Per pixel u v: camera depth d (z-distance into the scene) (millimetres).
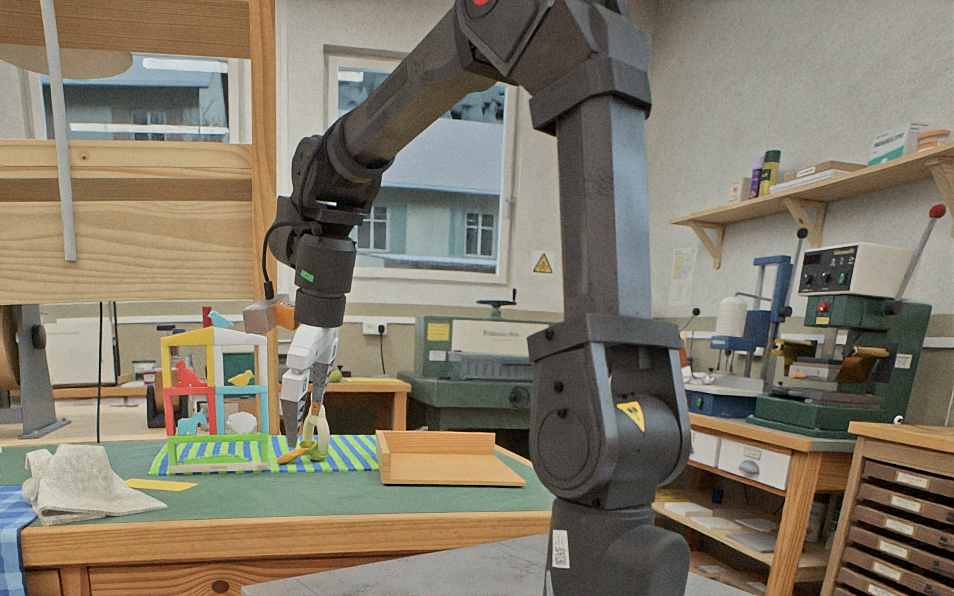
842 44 2223
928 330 1999
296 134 3195
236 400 1402
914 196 2006
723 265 2971
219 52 1238
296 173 597
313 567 757
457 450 1065
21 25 1118
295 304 663
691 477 3382
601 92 326
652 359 392
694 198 3124
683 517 2601
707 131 2969
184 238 1171
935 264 1957
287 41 3025
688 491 3094
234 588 748
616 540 386
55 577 705
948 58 1887
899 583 1594
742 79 2709
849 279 1790
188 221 1161
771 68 2545
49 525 673
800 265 2507
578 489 375
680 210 3247
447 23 406
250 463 931
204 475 919
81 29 1134
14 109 2917
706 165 3005
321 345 674
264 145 1100
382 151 538
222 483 870
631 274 357
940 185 1820
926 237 1730
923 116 1962
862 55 2151
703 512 2630
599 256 351
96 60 1503
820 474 1890
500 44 350
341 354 3657
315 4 2986
